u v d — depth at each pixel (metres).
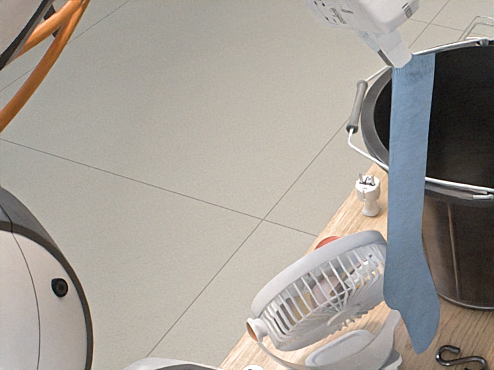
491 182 1.210
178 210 2.289
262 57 2.852
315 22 3.025
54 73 2.767
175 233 2.224
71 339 0.244
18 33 0.333
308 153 2.477
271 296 0.837
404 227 0.796
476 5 3.129
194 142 2.508
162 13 3.059
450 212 0.907
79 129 2.548
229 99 2.671
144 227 2.239
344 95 2.695
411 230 0.815
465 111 1.126
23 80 2.735
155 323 2.000
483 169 1.195
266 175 2.401
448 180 1.186
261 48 2.894
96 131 2.542
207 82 2.739
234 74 2.775
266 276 2.115
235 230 2.235
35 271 0.234
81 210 2.285
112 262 2.144
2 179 2.375
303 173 2.410
